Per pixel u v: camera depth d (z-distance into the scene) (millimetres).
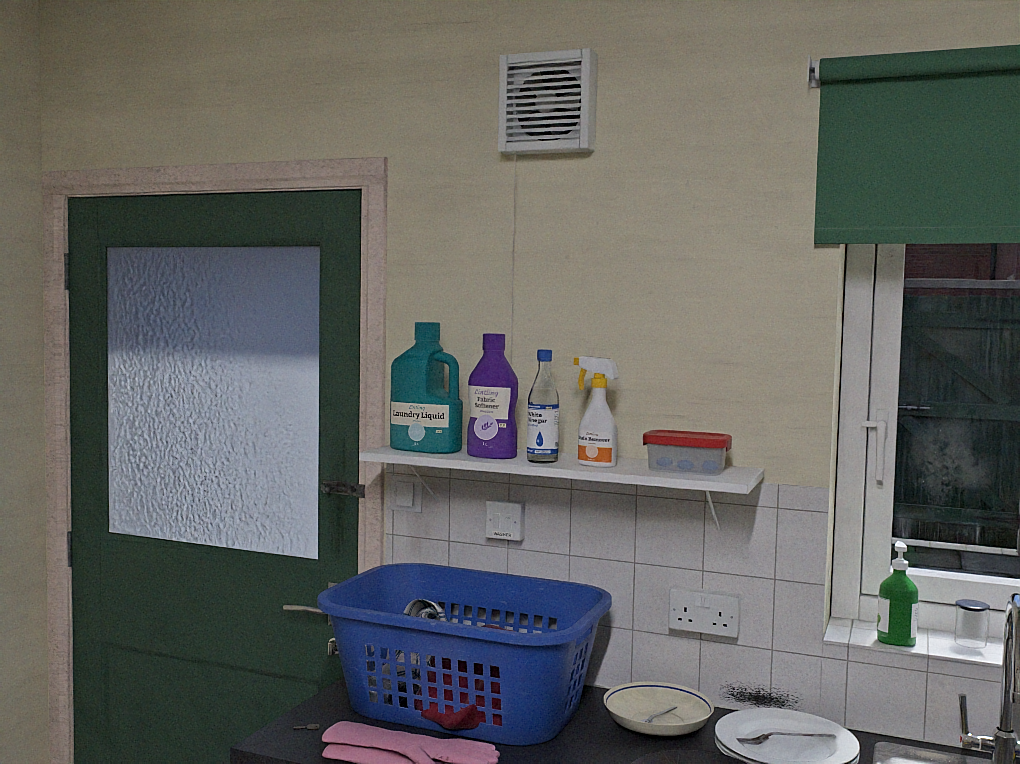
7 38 2673
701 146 2108
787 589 2087
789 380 2068
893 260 2145
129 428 2750
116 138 2689
